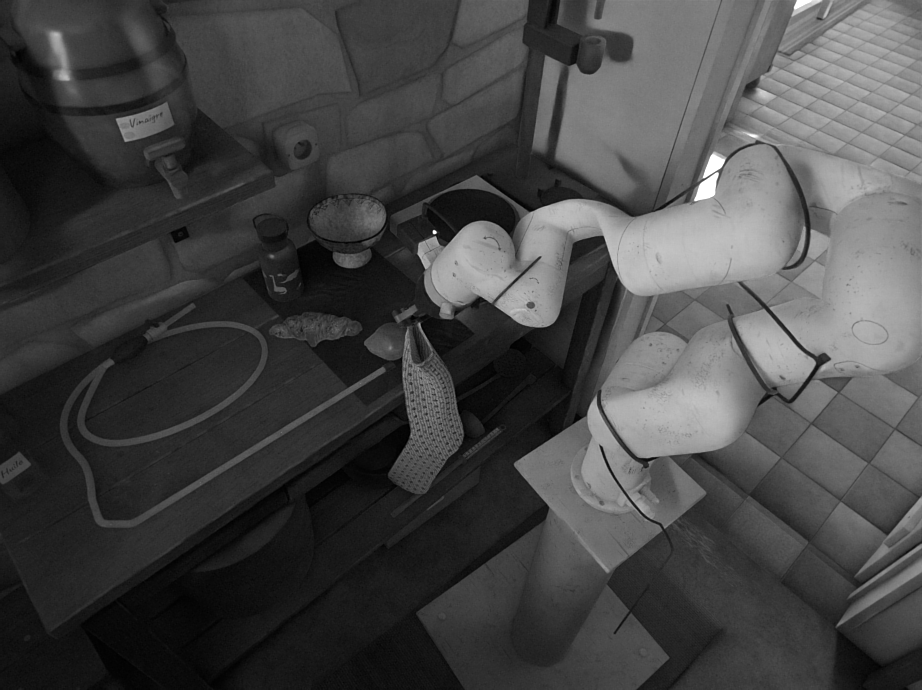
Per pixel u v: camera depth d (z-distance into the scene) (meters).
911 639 1.521
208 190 0.827
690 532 1.866
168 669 1.173
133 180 0.806
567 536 1.066
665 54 1.250
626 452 0.742
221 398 1.083
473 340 1.190
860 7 4.539
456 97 1.421
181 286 1.211
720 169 0.651
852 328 0.540
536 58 1.289
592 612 1.687
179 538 0.918
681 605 1.720
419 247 0.840
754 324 0.666
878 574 1.652
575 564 1.111
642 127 1.374
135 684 1.553
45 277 0.732
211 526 0.944
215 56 0.994
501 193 1.393
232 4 0.976
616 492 0.957
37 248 0.742
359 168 1.344
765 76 3.796
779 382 0.665
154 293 1.185
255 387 1.100
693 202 0.605
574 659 1.609
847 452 2.069
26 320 1.039
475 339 1.191
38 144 0.882
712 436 0.658
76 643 1.224
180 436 1.031
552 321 0.754
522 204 1.452
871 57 4.021
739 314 2.468
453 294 0.781
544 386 1.888
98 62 0.692
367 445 1.194
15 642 1.222
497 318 1.229
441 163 1.521
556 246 0.752
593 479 0.966
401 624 1.661
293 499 1.133
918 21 4.427
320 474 1.136
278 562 1.315
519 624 1.518
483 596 1.704
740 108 3.531
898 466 2.041
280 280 1.189
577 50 1.206
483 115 1.515
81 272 1.055
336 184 1.326
